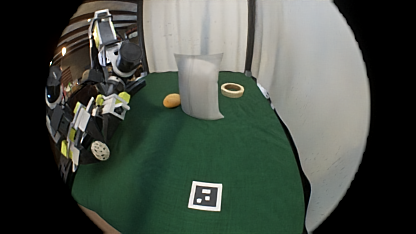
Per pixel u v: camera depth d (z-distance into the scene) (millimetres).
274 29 309
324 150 96
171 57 720
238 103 393
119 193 106
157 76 710
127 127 282
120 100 161
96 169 125
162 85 556
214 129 287
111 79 171
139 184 144
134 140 242
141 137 254
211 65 235
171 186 155
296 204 80
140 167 179
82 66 2022
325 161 84
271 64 411
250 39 541
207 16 526
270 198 119
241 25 541
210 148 237
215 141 253
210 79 245
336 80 75
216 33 594
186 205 125
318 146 117
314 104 154
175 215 104
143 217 81
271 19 302
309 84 172
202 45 660
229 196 140
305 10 83
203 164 202
